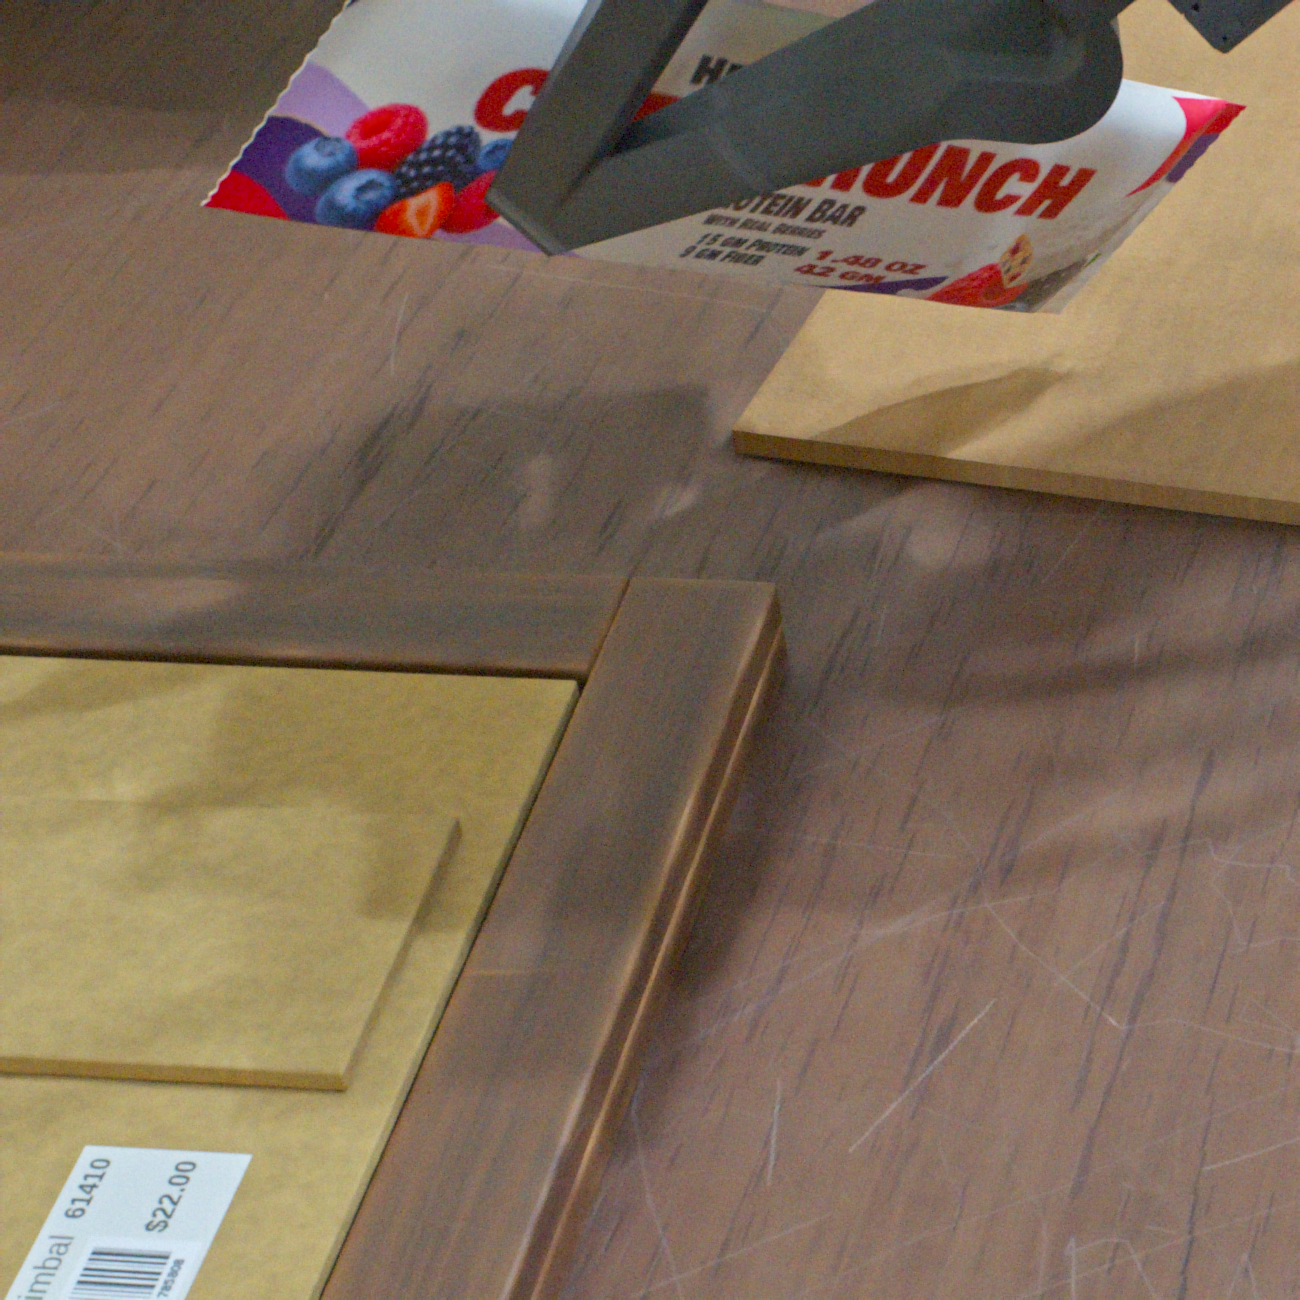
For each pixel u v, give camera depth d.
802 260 0.448
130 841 0.416
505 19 0.378
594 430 0.510
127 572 0.463
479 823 0.421
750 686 0.445
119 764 0.433
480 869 0.415
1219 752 0.447
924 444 0.497
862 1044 0.407
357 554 0.488
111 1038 0.389
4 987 0.397
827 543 0.486
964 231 0.460
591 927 0.405
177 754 0.434
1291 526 0.485
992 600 0.474
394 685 0.443
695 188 0.385
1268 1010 0.410
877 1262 0.381
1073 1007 0.411
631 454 0.505
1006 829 0.437
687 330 0.530
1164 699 0.456
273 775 0.430
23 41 0.611
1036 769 0.446
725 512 0.492
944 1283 0.378
